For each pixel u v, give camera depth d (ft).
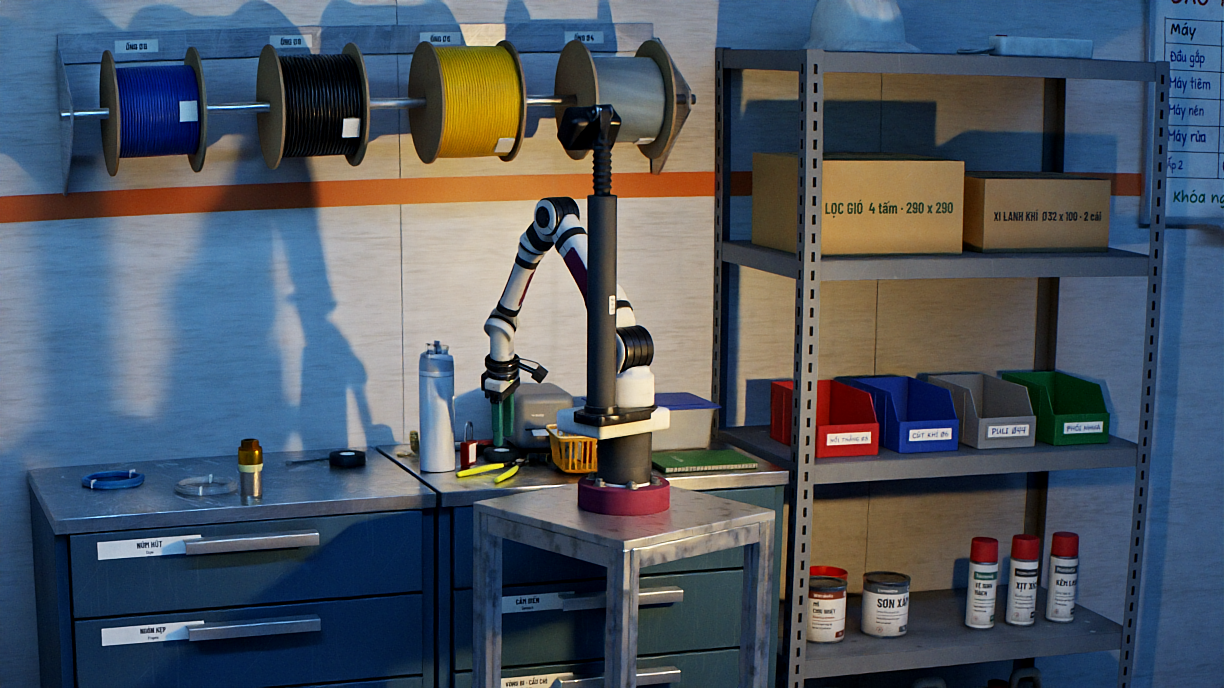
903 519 15.512
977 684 16.055
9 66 13.446
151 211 13.886
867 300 14.933
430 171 14.120
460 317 14.465
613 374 11.679
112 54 13.507
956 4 14.363
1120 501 15.802
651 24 14.030
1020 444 14.089
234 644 13.163
